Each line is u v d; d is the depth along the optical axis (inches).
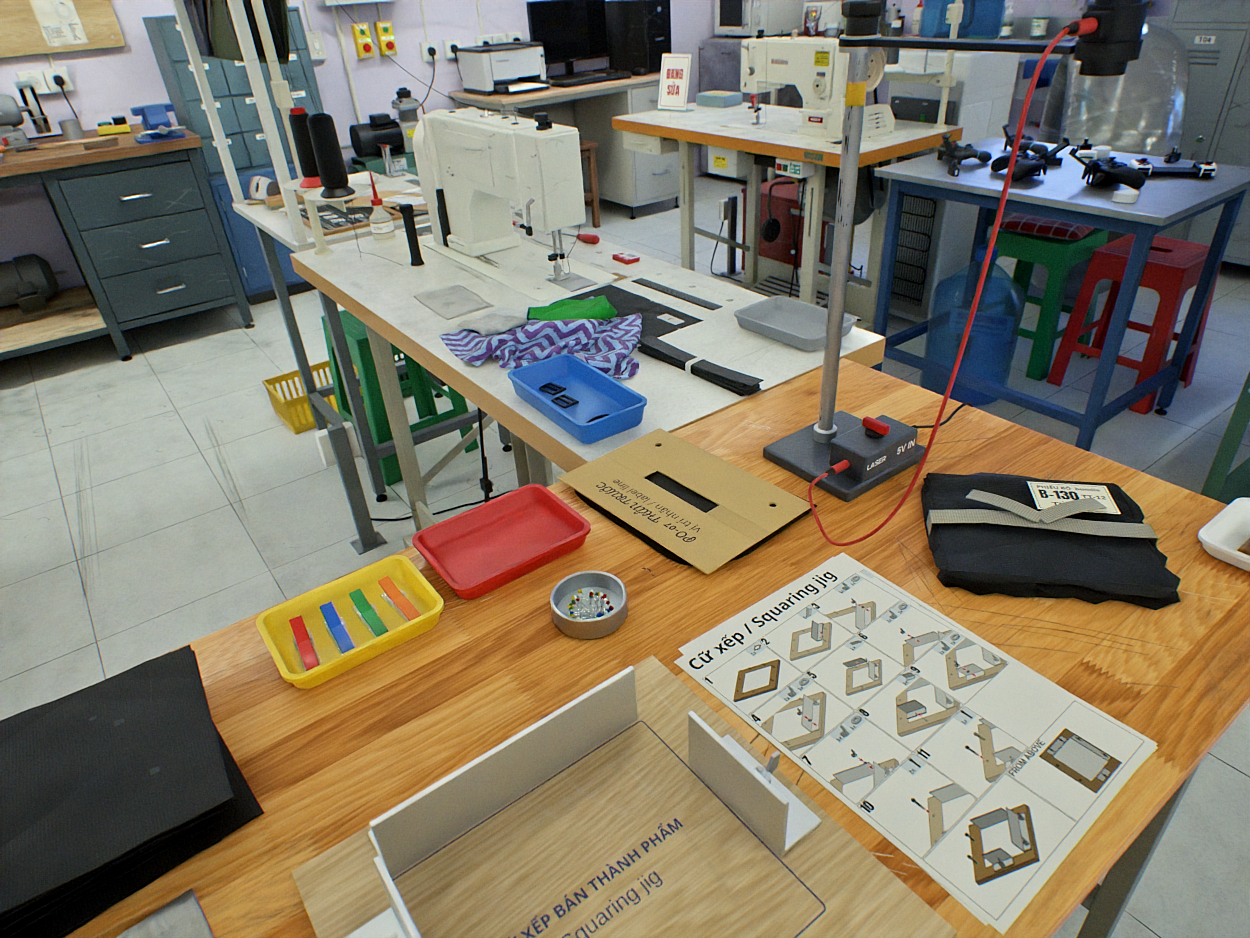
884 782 22.31
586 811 21.25
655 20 169.56
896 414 39.99
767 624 27.86
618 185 183.59
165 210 124.52
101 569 82.54
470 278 61.92
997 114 109.54
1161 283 90.93
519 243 68.00
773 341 48.45
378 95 161.37
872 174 106.70
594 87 163.28
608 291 57.58
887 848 20.71
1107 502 31.21
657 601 29.26
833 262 32.63
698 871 19.67
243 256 143.95
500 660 27.20
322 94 155.19
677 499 33.91
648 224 180.68
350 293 60.54
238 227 141.55
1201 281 87.94
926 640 26.78
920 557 30.51
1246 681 24.62
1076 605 27.84
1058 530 30.41
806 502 33.18
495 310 55.55
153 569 82.02
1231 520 30.74
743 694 25.27
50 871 19.49
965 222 115.48
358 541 83.83
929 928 18.21
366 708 25.73
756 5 185.29
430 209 68.74
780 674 25.88
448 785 19.85
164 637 73.20
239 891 20.74
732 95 125.80
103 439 107.07
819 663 26.19
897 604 28.33
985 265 23.50
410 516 87.08
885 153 94.85
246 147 140.90
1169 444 90.95
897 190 92.08
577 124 187.87
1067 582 27.85
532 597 29.85
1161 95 102.73
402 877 19.98
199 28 80.76
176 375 123.81
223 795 21.05
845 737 23.66
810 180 101.75
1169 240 97.20
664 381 44.67
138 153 118.88
